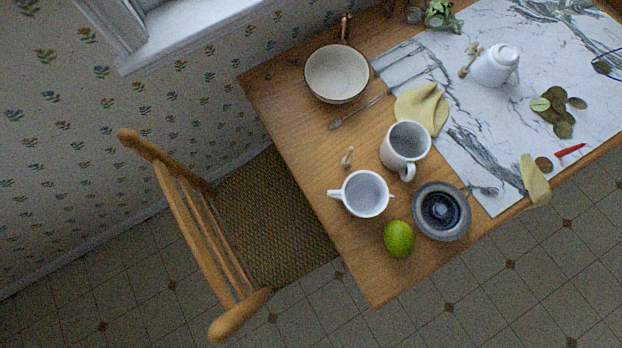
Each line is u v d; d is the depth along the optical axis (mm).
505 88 760
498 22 831
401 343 1203
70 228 1155
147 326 1274
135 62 628
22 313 1318
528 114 733
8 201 842
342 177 708
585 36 800
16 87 582
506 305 1228
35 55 551
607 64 766
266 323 1254
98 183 1003
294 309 1267
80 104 697
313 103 779
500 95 755
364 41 836
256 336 1240
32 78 584
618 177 1378
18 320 1309
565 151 665
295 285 1299
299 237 941
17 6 474
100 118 766
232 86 950
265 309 1273
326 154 730
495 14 841
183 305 1295
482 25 830
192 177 802
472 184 683
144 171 1094
